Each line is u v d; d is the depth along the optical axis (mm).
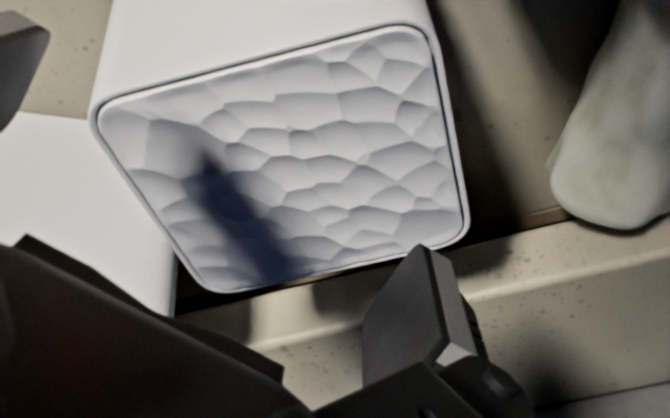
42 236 246
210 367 70
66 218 254
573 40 281
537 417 386
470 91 296
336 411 64
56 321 64
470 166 330
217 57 168
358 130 185
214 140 183
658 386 378
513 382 100
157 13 188
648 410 372
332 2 171
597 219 279
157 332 70
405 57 169
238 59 166
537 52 284
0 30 112
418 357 109
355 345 321
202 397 66
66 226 252
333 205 206
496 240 316
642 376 369
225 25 176
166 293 247
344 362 332
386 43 166
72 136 281
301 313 321
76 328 64
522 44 280
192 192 197
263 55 165
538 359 345
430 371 81
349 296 319
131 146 183
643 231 298
